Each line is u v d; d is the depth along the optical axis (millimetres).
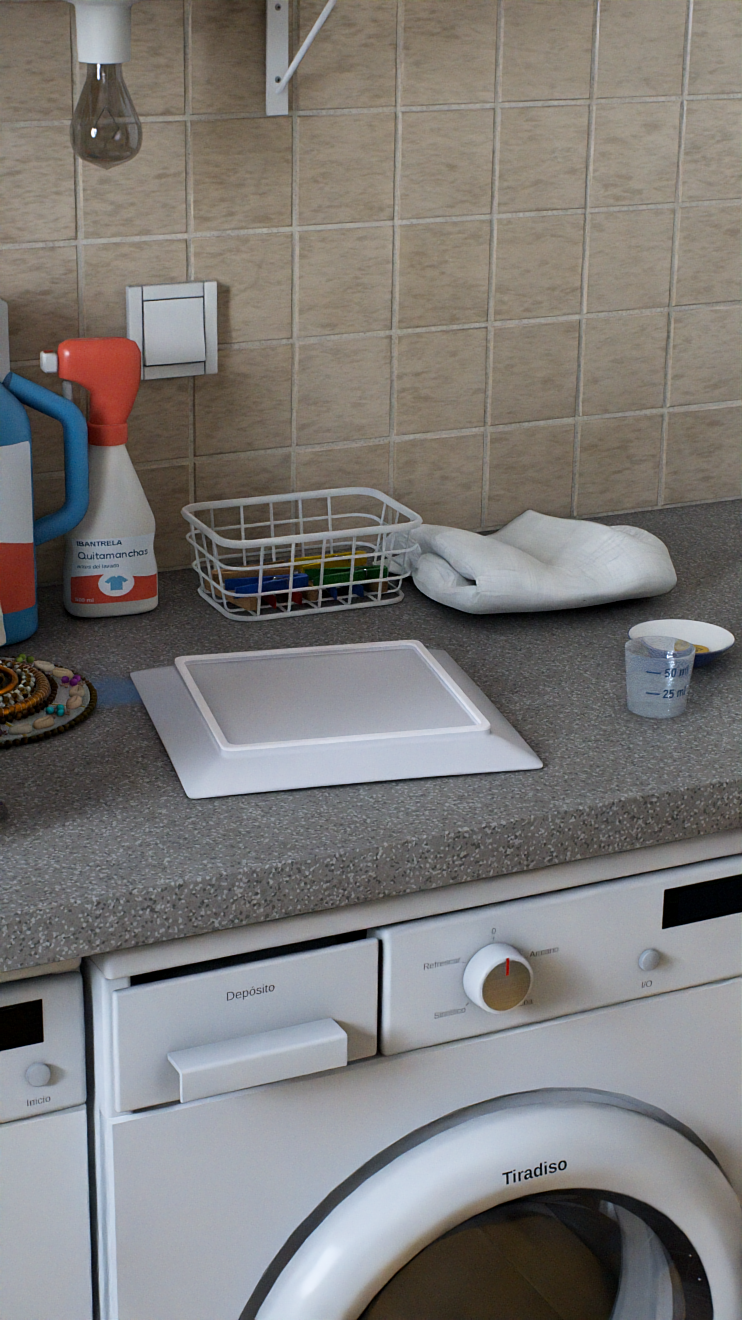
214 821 1575
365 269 2100
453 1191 1631
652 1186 1712
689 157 2213
